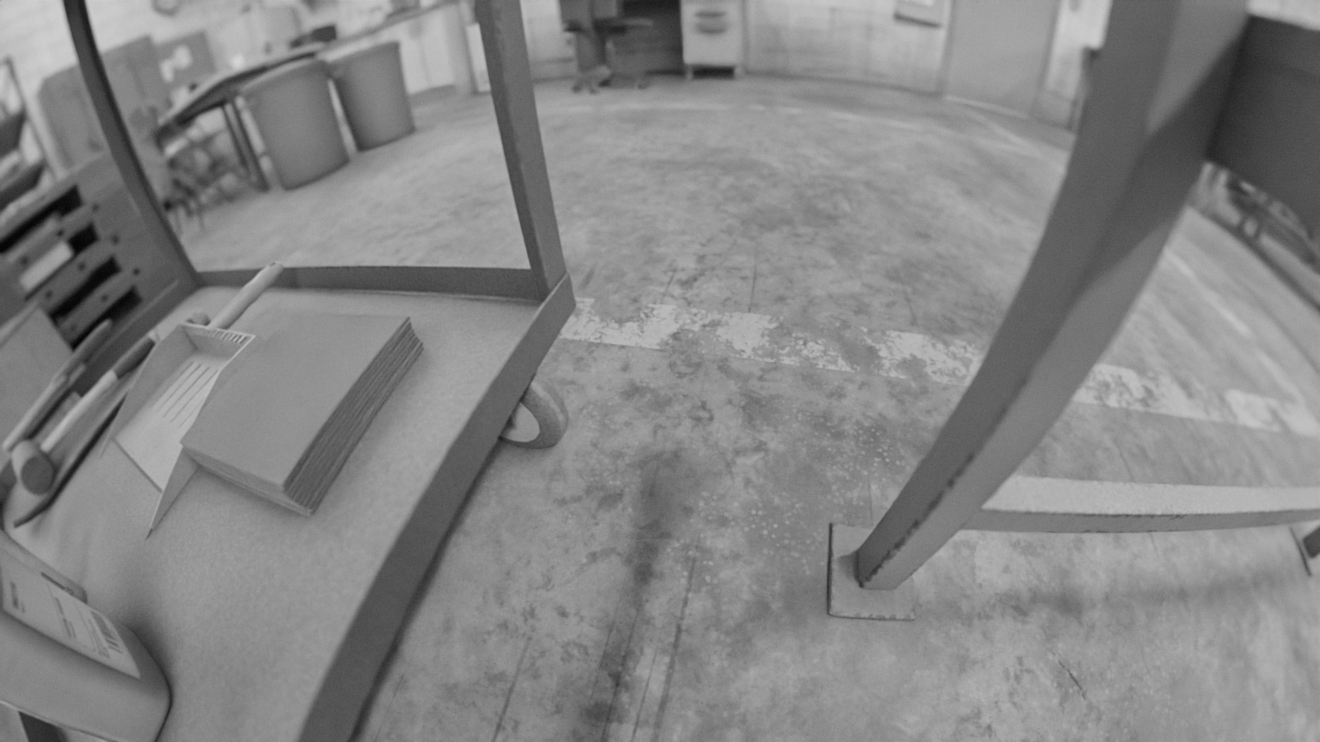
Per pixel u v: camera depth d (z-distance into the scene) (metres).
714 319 0.620
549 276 0.339
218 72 2.779
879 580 0.309
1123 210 0.094
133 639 0.131
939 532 0.243
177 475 0.236
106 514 0.207
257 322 0.424
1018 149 1.588
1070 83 2.309
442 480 0.228
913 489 0.260
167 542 0.201
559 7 2.087
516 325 0.374
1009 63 2.432
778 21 2.792
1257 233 1.133
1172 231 0.089
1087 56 2.089
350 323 0.332
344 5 3.030
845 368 0.535
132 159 0.357
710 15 2.378
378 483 0.255
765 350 0.567
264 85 1.233
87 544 0.179
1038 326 0.144
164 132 1.573
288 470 0.217
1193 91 0.058
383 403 0.306
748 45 2.988
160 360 0.337
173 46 2.122
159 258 0.932
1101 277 0.111
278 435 0.238
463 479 0.248
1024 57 2.346
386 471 0.262
